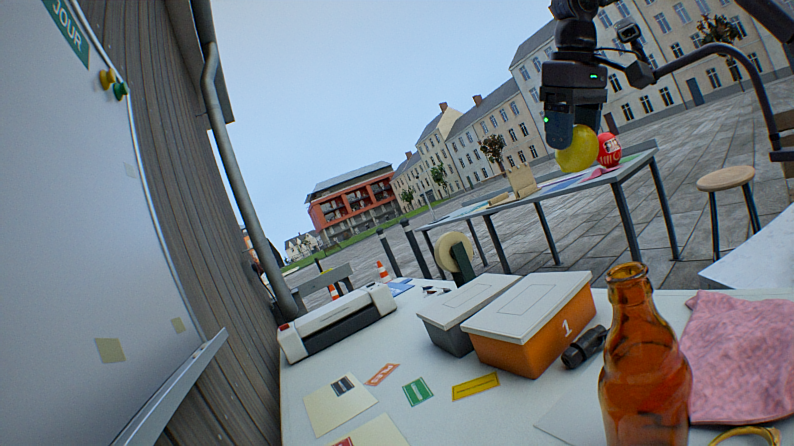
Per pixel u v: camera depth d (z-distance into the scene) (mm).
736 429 127
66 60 147
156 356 222
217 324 514
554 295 406
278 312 1587
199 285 508
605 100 359
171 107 760
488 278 613
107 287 183
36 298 89
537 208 2669
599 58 297
